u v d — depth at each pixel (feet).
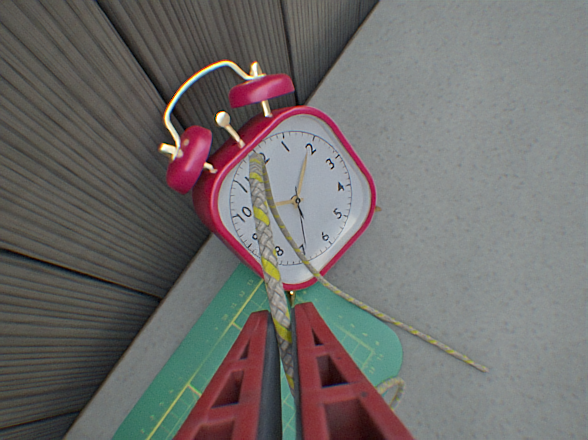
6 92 0.525
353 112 1.142
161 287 1.193
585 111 1.084
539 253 0.997
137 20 0.635
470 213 1.037
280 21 0.985
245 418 0.190
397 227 1.044
